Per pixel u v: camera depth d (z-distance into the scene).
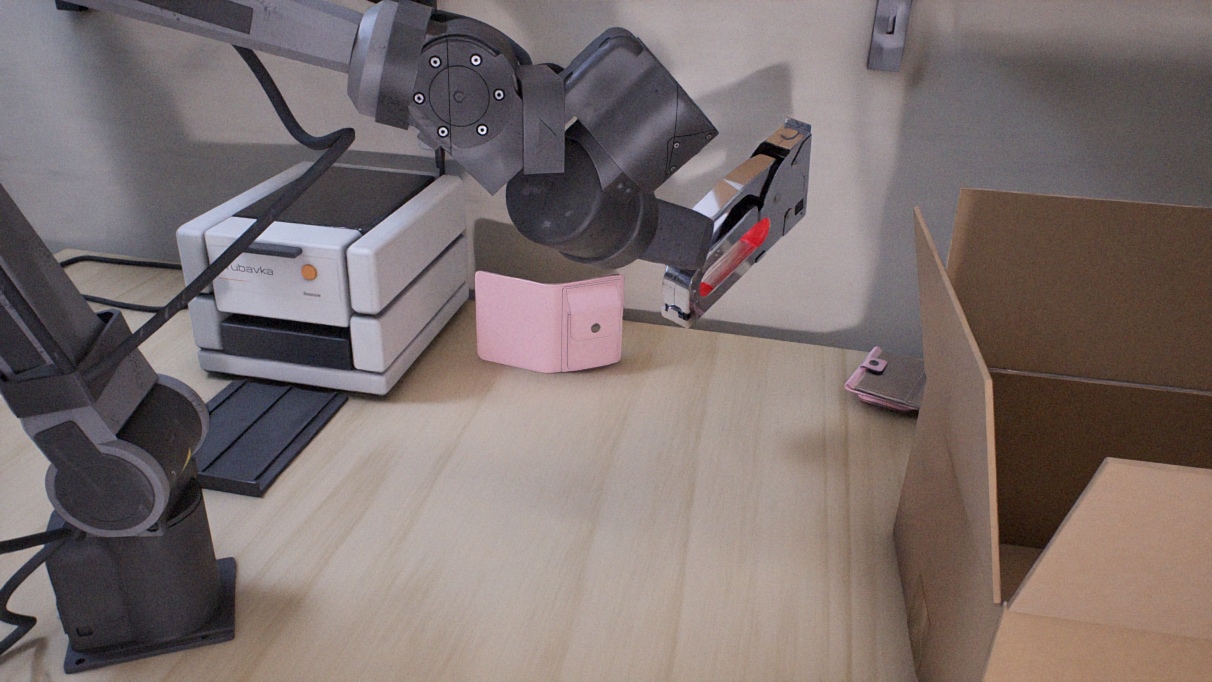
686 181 0.972
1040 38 0.838
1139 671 0.417
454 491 0.718
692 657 0.572
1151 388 0.603
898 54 0.858
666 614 0.605
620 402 0.849
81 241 1.190
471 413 0.823
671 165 0.459
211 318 0.829
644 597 0.619
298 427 0.785
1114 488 0.332
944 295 0.469
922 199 0.925
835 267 0.976
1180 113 0.839
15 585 0.512
